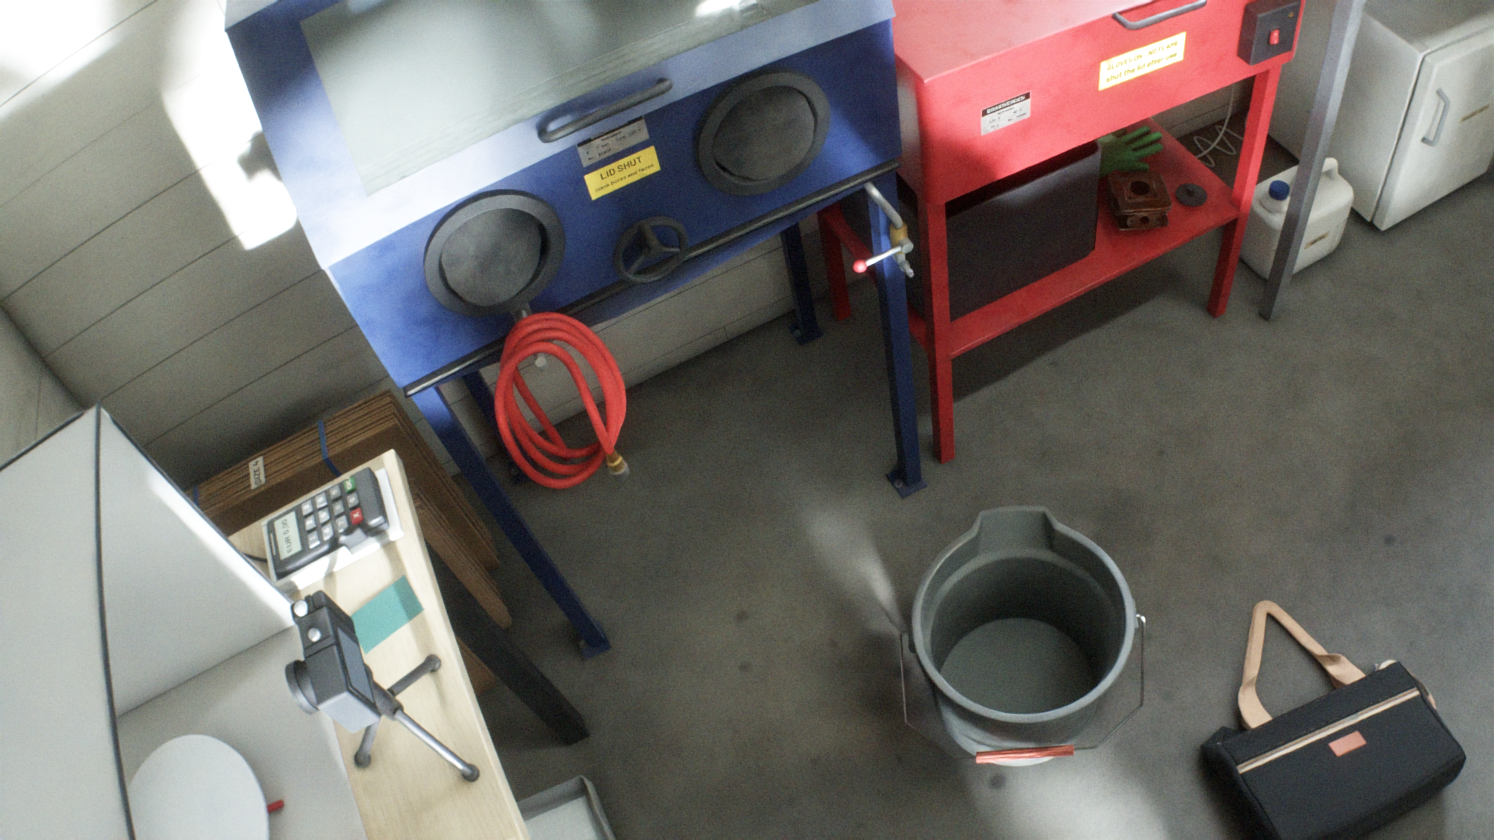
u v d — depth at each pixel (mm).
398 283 1061
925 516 1945
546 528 1964
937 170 1402
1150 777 1621
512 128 1023
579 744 1697
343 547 1025
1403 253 2287
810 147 1240
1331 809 1441
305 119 917
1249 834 1520
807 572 1887
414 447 1590
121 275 1300
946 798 1623
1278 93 2408
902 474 1967
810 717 1720
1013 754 1546
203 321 1456
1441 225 2339
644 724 1719
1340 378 2081
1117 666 1435
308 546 1015
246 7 864
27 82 1002
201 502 1457
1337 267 2267
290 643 976
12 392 1142
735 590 1871
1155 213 1855
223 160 1303
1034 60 1345
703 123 1137
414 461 1609
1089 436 2032
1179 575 1842
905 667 1768
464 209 1034
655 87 1038
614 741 1700
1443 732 1515
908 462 1917
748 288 2139
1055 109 1434
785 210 1318
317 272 1541
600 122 1063
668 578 1890
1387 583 1796
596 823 1603
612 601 1865
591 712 1733
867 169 1356
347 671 754
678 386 2156
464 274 1093
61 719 510
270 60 878
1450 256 2276
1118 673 1429
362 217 980
